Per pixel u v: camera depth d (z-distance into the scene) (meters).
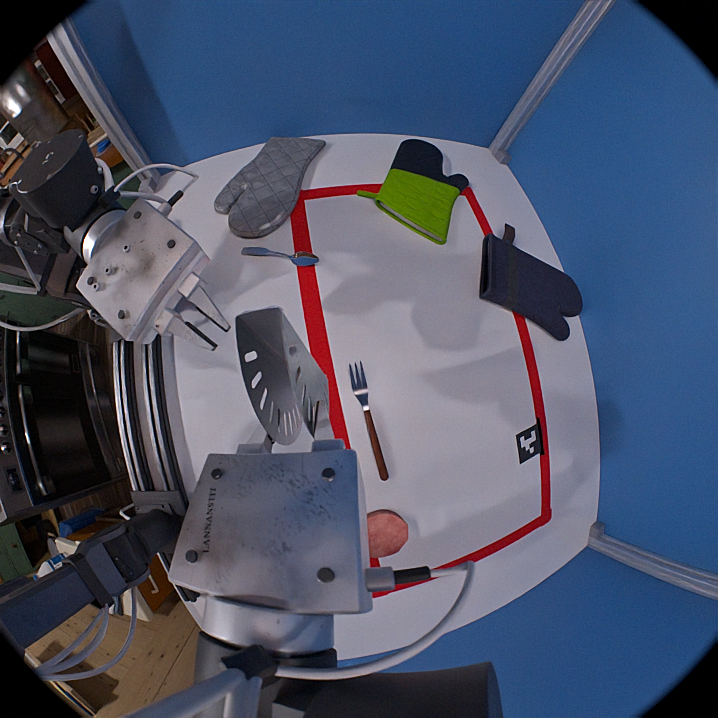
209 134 0.364
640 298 0.300
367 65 0.285
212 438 0.354
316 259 0.409
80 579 0.079
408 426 0.397
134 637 0.304
